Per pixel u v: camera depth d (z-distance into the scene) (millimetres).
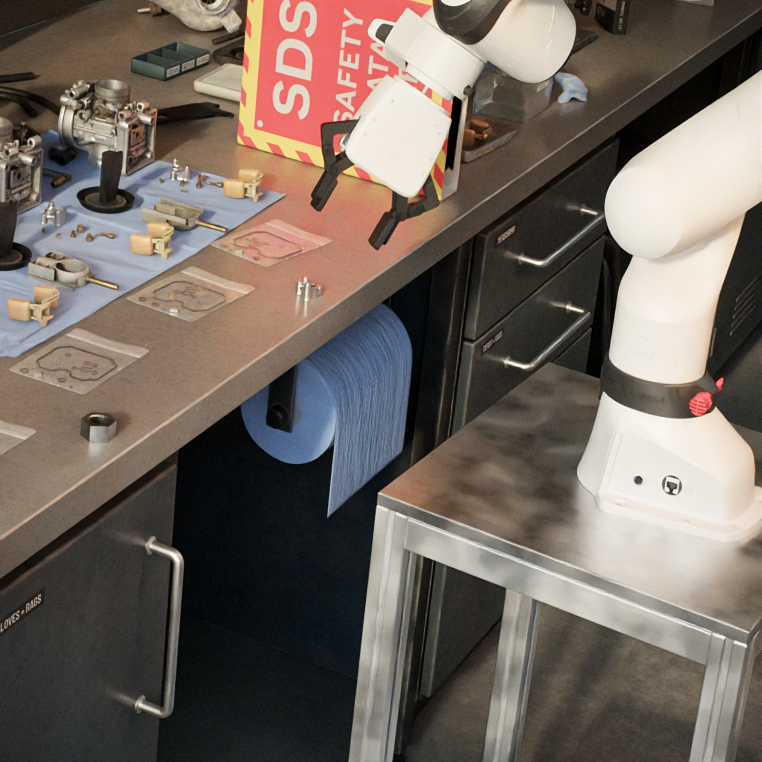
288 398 2580
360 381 2643
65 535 2034
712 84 4171
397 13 2682
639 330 2313
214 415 2167
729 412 4541
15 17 3194
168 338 2252
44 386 2112
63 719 2102
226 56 3198
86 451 1997
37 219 2516
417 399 2993
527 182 2901
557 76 3211
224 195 2664
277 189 2708
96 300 2319
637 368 2327
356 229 2611
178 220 2526
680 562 2266
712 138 2196
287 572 3231
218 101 3009
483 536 2279
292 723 3293
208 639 3484
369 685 2417
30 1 3221
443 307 2927
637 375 2329
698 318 2306
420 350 3011
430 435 2998
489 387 3081
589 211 3276
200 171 2732
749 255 4470
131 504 2122
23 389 2101
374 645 2399
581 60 3424
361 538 3152
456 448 2452
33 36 3191
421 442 3009
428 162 2370
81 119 2682
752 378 4721
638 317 2310
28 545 1880
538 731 3352
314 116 2782
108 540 2096
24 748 2042
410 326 3006
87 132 2690
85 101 2674
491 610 3369
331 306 2383
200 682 3366
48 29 3233
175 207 2566
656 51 3527
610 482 2367
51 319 2256
